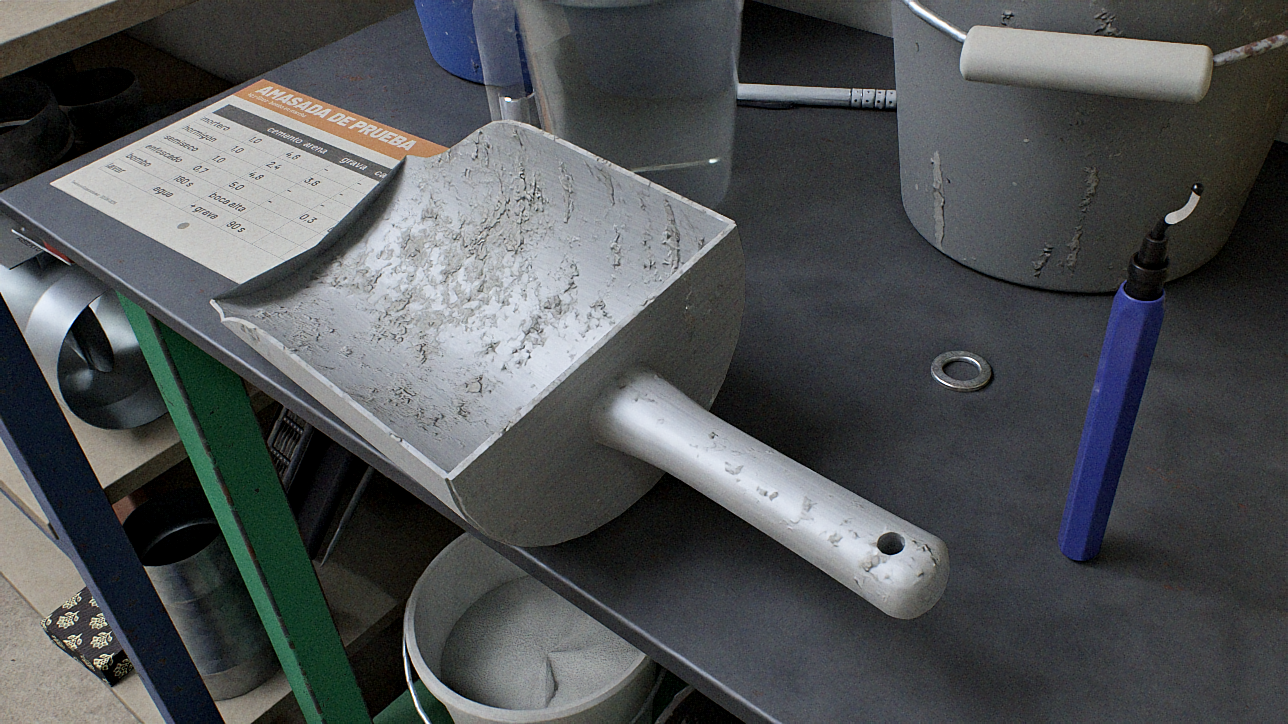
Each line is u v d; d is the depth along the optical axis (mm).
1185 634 374
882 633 382
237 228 602
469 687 924
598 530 425
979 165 488
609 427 386
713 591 400
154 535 1093
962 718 356
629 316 384
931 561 318
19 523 1311
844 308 517
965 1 445
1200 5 409
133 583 877
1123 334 336
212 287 563
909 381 477
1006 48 412
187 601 1032
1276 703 353
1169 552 400
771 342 502
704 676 375
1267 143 482
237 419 751
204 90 1381
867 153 619
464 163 524
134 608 886
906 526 328
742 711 369
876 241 555
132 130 1259
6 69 667
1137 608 383
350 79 731
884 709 360
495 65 693
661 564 411
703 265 399
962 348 490
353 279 551
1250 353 476
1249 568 392
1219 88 436
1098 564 398
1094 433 362
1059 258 499
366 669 1284
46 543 1284
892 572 318
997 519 416
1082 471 373
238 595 1065
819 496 341
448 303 523
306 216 606
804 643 381
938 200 522
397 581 1209
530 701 910
